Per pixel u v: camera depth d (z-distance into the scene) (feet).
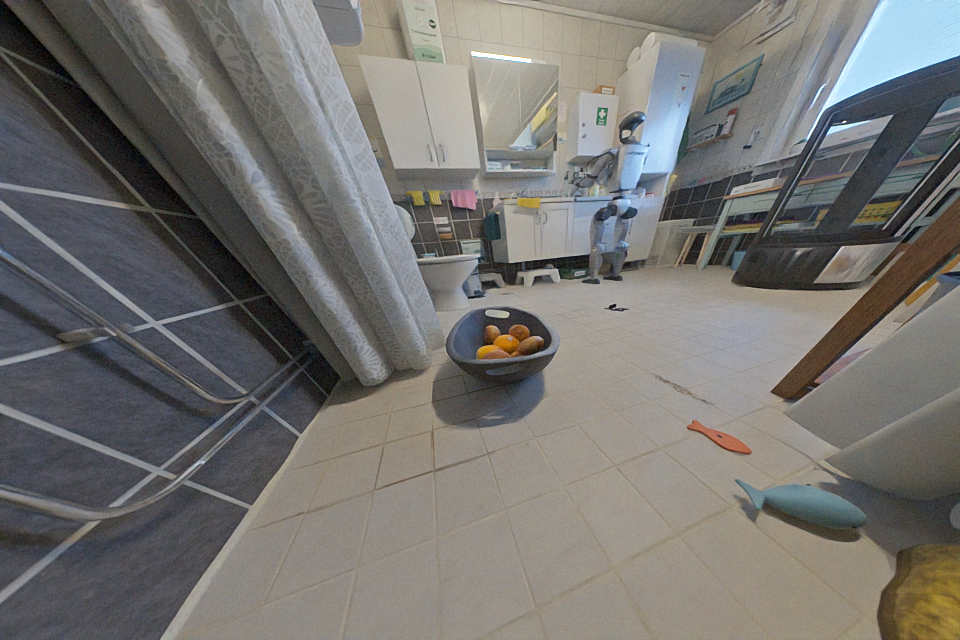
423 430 1.496
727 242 6.503
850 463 0.886
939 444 0.700
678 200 7.347
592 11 4.640
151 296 0.969
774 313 2.888
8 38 0.805
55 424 0.655
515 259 5.730
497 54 4.589
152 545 0.757
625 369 1.973
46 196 0.774
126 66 0.904
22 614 0.535
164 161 1.067
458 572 0.818
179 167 1.079
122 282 0.893
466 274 4.149
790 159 5.023
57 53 0.830
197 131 1.014
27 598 0.546
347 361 1.763
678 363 1.990
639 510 0.952
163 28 0.829
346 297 1.598
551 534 0.900
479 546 0.884
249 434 1.189
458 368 2.253
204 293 1.195
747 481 1.022
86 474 0.678
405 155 4.449
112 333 0.740
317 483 1.201
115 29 0.866
